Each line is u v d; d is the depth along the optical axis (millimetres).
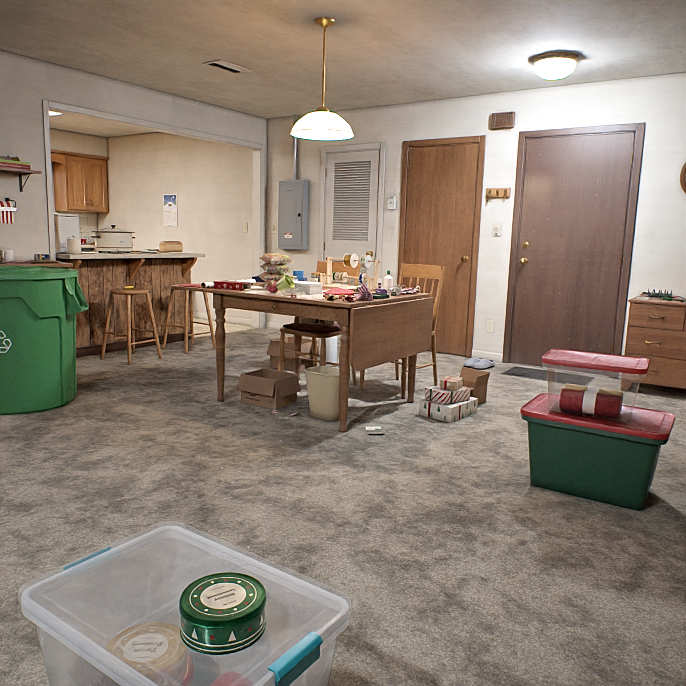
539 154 5270
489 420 3819
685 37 3817
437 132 5785
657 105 4712
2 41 4317
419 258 6058
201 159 7640
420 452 3209
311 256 6829
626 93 4825
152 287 5942
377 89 5420
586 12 3462
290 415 3798
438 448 3280
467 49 4207
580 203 5126
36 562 2038
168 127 5842
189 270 6211
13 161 4551
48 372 3708
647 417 2695
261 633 1196
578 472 2676
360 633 1723
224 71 4966
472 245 5722
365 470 2940
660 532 2384
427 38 4002
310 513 2463
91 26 3952
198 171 7696
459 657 1635
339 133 3984
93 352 5480
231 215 7460
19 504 2463
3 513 2380
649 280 4895
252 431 3472
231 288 3922
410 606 1857
